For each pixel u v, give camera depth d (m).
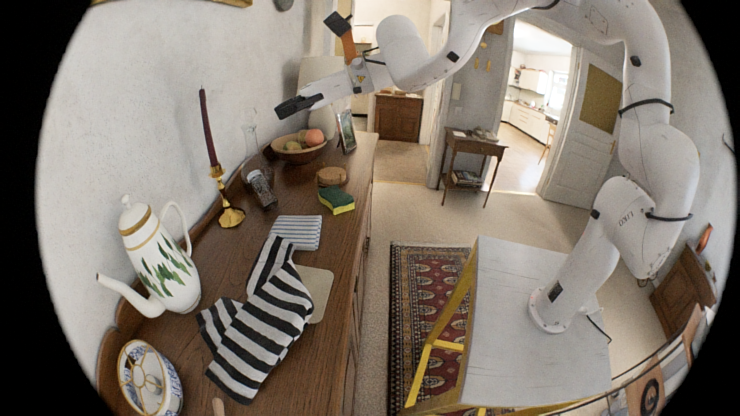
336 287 0.386
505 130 5.848
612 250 0.213
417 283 1.377
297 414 0.177
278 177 0.726
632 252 0.143
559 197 2.380
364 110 5.157
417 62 0.291
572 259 0.277
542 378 0.218
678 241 0.708
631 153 0.151
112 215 0.173
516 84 6.537
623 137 0.166
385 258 1.561
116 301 0.141
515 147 4.389
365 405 0.700
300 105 0.373
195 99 0.394
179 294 0.230
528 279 0.423
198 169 0.457
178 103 0.337
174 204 0.286
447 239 1.771
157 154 0.300
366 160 0.889
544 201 2.425
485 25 0.226
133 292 0.146
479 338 0.312
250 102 0.669
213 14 0.333
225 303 0.289
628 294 1.029
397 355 0.949
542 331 0.303
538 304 0.340
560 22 0.199
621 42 1.181
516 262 0.471
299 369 0.241
